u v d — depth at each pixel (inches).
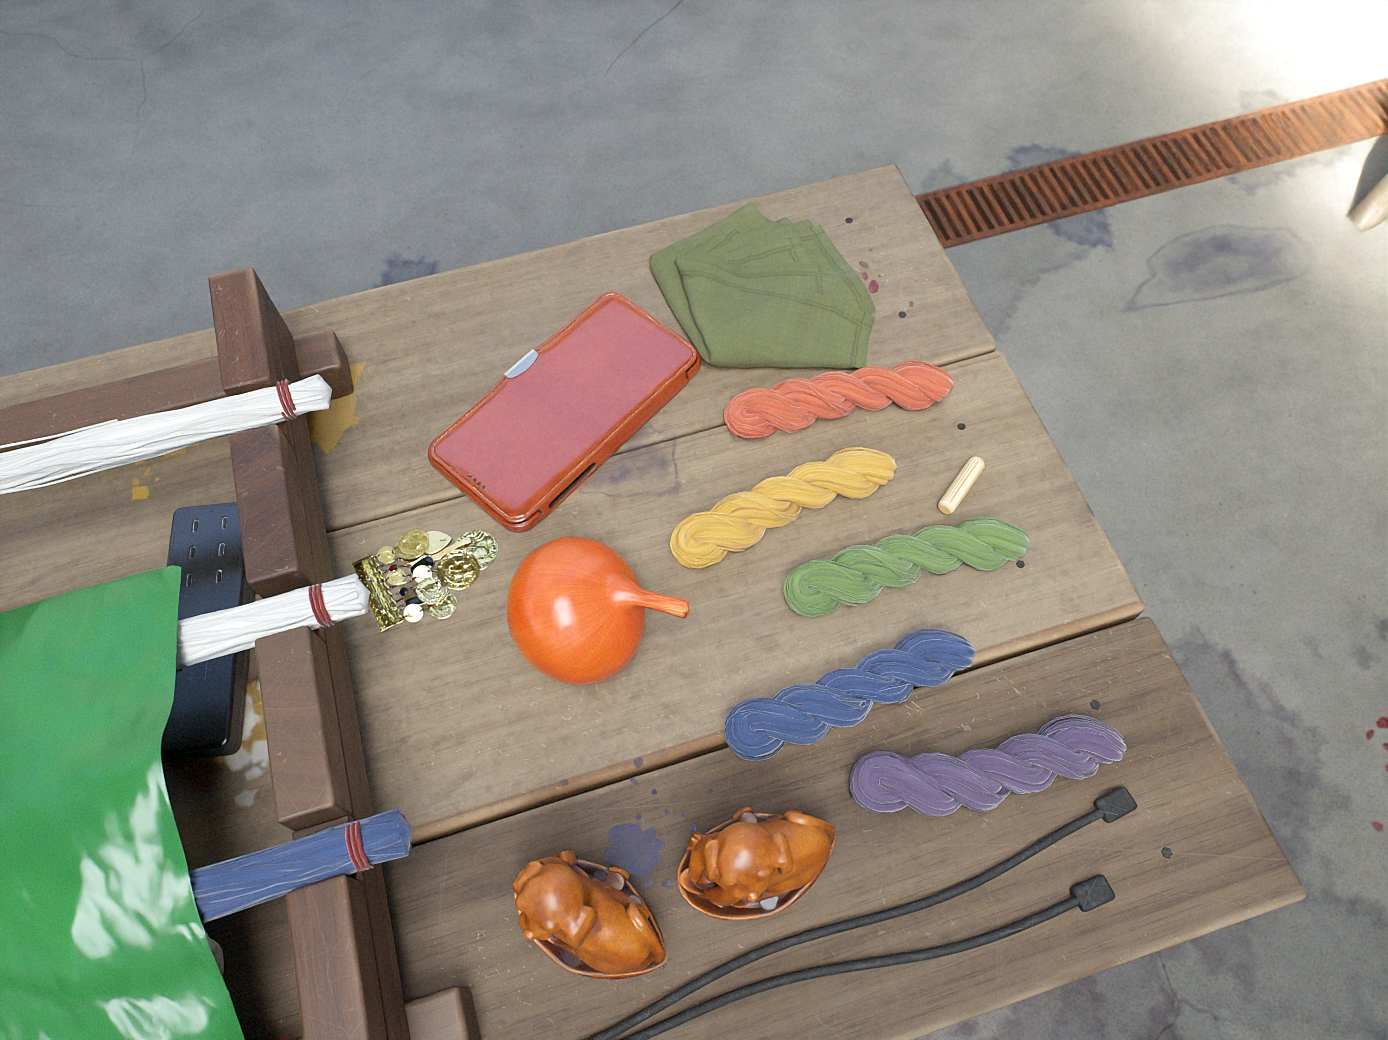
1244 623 53.14
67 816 15.40
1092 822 19.62
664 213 66.40
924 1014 18.13
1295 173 67.48
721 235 25.85
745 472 23.18
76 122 70.53
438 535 22.37
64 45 74.09
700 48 73.54
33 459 19.22
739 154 68.74
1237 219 65.72
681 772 20.11
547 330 25.08
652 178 67.81
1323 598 53.75
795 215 26.72
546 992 18.34
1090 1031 44.60
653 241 26.35
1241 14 74.61
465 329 25.11
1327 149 68.66
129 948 15.29
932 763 19.27
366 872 17.04
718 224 26.15
